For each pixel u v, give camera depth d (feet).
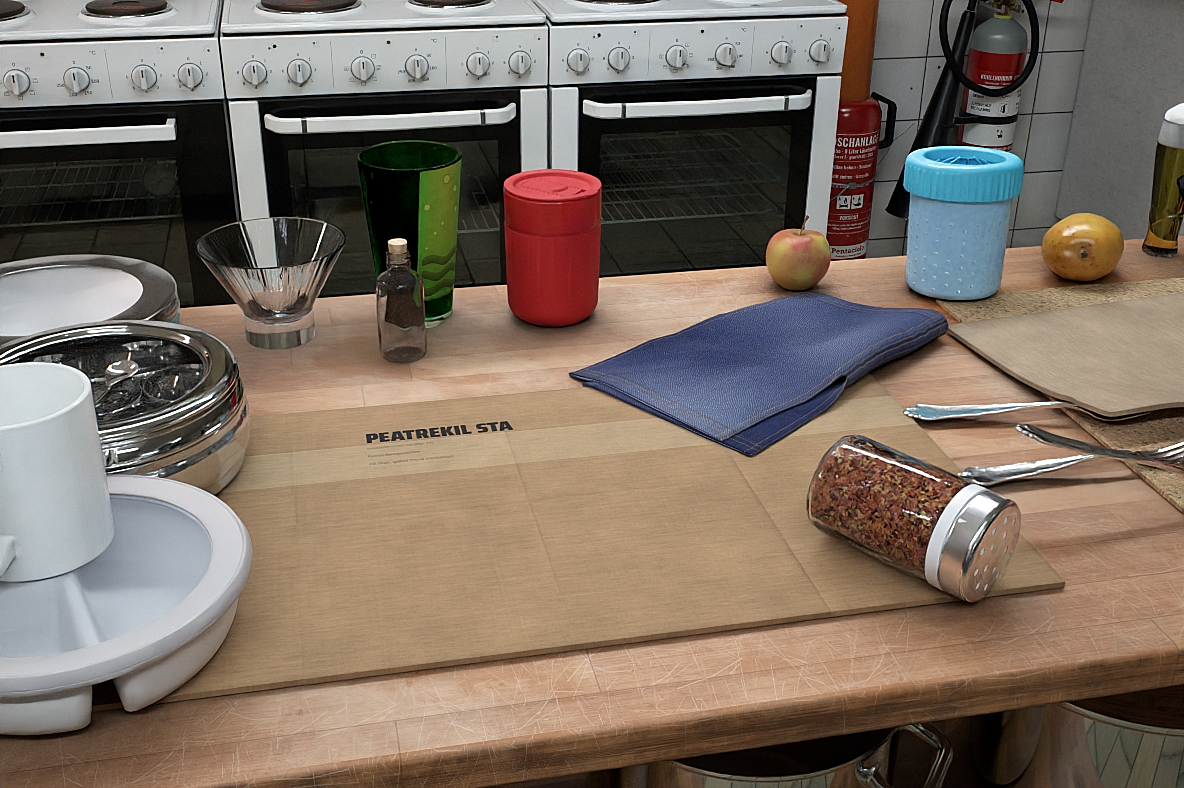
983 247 3.915
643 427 3.263
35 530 2.337
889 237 11.693
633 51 8.372
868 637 2.543
